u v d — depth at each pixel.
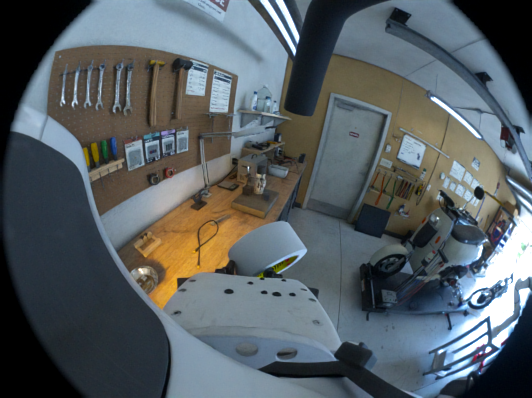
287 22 0.372
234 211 0.951
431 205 1.856
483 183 1.034
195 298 0.067
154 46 0.290
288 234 0.201
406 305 1.026
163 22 0.221
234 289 0.087
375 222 2.325
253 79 1.168
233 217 0.899
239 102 1.143
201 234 0.735
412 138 1.571
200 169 1.016
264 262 0.170
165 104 0.527
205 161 1.007
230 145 1.243
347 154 2.159
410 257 1.188
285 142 2.350
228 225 0.831
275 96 1.812
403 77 1.175
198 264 0.573
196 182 1.018
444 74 0.502
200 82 0.651
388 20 0.309
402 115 1.493
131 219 0.566
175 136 0.678
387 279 1.366
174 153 0.709
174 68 0.452
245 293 0.083
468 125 0.632
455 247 0.792
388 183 2.061
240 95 1.109
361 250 2.040
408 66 0.856
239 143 1.420
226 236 0.758
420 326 0.863
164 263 0.537
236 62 0.846
